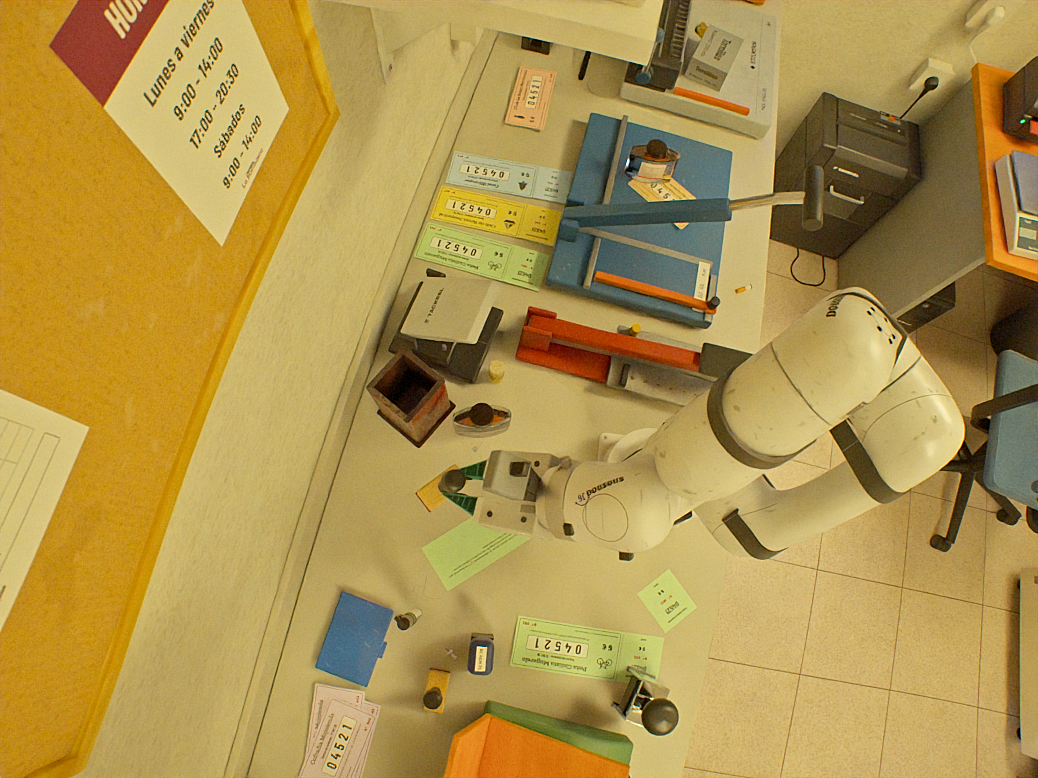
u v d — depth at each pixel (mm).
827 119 1542
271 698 719
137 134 278
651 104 1018
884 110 1625
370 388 722
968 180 1325
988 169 1251
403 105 713
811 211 671
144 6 255
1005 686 1607
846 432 457
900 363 409
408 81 703
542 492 532
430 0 412
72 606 313
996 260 1174
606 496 482
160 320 345
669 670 759
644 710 617
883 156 1519
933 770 1526
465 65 953
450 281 798
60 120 230
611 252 898
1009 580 1706
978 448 1837
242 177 392
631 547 479
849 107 1559
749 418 397
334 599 763
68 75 227
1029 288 2049
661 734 603
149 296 328
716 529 565
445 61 832
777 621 1641
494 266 914
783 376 380
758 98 997
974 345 1955
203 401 413
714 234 920
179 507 436
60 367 269
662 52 933
